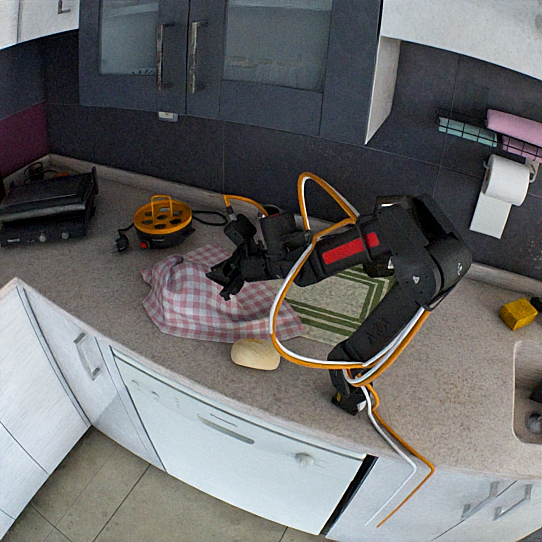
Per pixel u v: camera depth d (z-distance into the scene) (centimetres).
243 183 119.6
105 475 120.9
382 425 64.9
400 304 49.5
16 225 97.1
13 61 110.8
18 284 88.5
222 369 73.8
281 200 117.5
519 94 77.9
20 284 87.9
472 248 101.8
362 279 100.6
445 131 82.8
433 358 79.3
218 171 120.8
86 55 78.8
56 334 96.1
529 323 88.9
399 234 44.5
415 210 48.7
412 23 53.6
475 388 71.9
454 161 93.0
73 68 122.8
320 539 110.6
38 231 97.9
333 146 103.6
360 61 60.1
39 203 98.5
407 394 71.1
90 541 90.5
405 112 92.0
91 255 99.5
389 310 51.4
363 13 55.7
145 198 128.5
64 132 140.3
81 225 102.6
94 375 90.5
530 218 91.0
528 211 90.4
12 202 97.4
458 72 81.9
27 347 96.1
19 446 89.8
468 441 60.7
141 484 121.9
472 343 83.2
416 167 97.7
